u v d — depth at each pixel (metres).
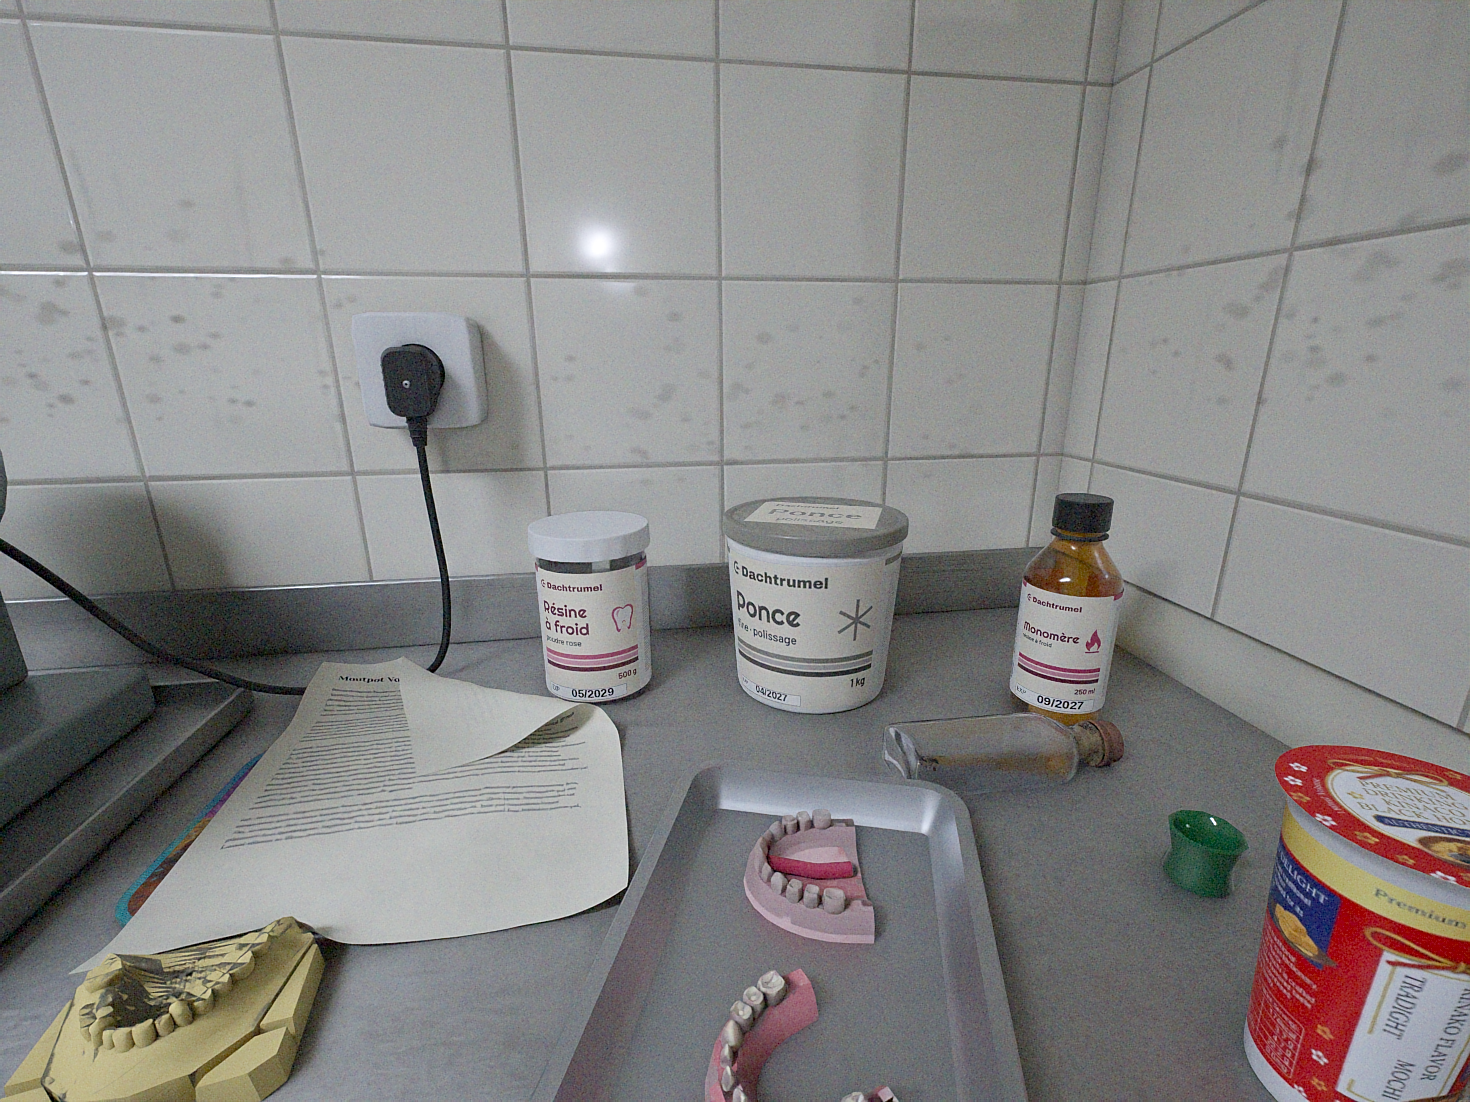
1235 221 0.442
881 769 0.405
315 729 0.446
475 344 0.506
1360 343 0.370
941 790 0.350
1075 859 0.332
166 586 0.542
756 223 0.534
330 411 0.524
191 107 0.457
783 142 0.520
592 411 0.555
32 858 0.330
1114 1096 0.226
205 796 0.383
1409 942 0.184
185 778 0.399
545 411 0.549
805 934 0.286
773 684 0.467
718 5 0.488
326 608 0.560
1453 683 0.336
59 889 0.316
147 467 0.515
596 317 0.535
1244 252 0.437
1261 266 0.426
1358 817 0.196
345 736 0.435
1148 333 0.521
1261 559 0.436
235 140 0.466
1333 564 0.391
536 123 0.491
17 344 0.480
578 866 0.328
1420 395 0.343
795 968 0.271
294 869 0.322
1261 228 0.424
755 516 0.479
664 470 0.578
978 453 0.620
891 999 0.258
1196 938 0.287
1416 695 0.352
